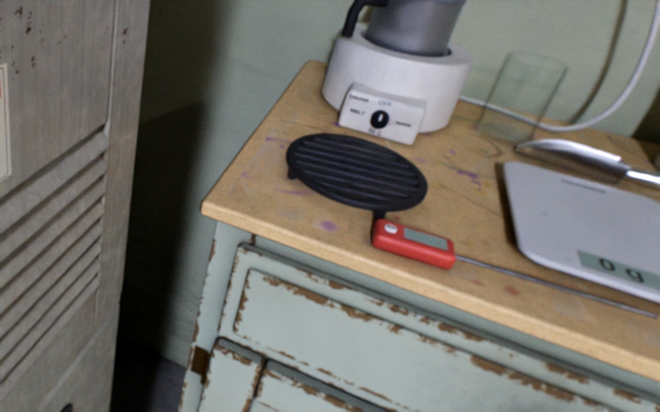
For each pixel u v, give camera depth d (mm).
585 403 410
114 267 455
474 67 786
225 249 526
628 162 659
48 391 412
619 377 410
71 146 320
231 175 532
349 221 485
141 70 379
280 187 523
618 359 386
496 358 433
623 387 404
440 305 450
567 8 709
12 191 286
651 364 379
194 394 641
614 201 533
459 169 595
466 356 438
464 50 678
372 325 464
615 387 404
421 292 432
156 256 1232
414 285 432
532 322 403
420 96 632
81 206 357
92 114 332
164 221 1176
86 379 479
